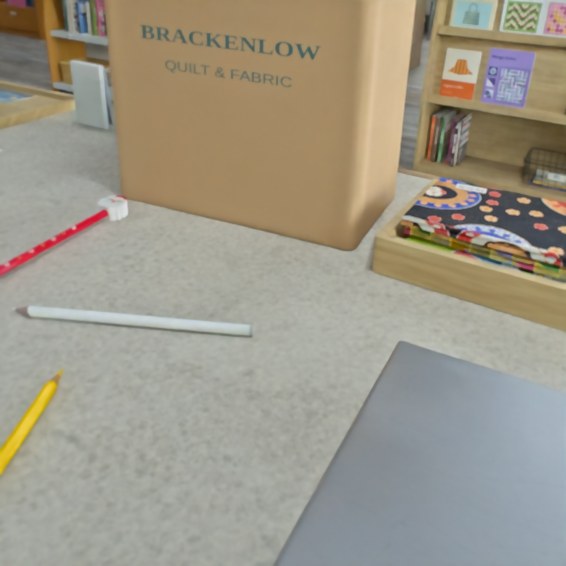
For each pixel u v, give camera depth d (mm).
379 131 541
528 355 411
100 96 800
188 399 355
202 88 536
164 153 579
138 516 284
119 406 348
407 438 275
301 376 379
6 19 6939
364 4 453
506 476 259
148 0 526
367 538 229
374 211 580
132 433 330
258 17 491
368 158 523
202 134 554
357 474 255
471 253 489
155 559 265
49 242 504
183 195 588
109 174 679
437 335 426
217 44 515
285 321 432
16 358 382
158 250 521
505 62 2939
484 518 239
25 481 299
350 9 459
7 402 347
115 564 262
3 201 599
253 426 338
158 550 269
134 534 275
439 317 447
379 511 239
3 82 988
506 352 413
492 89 2989
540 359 408
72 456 314
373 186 558
